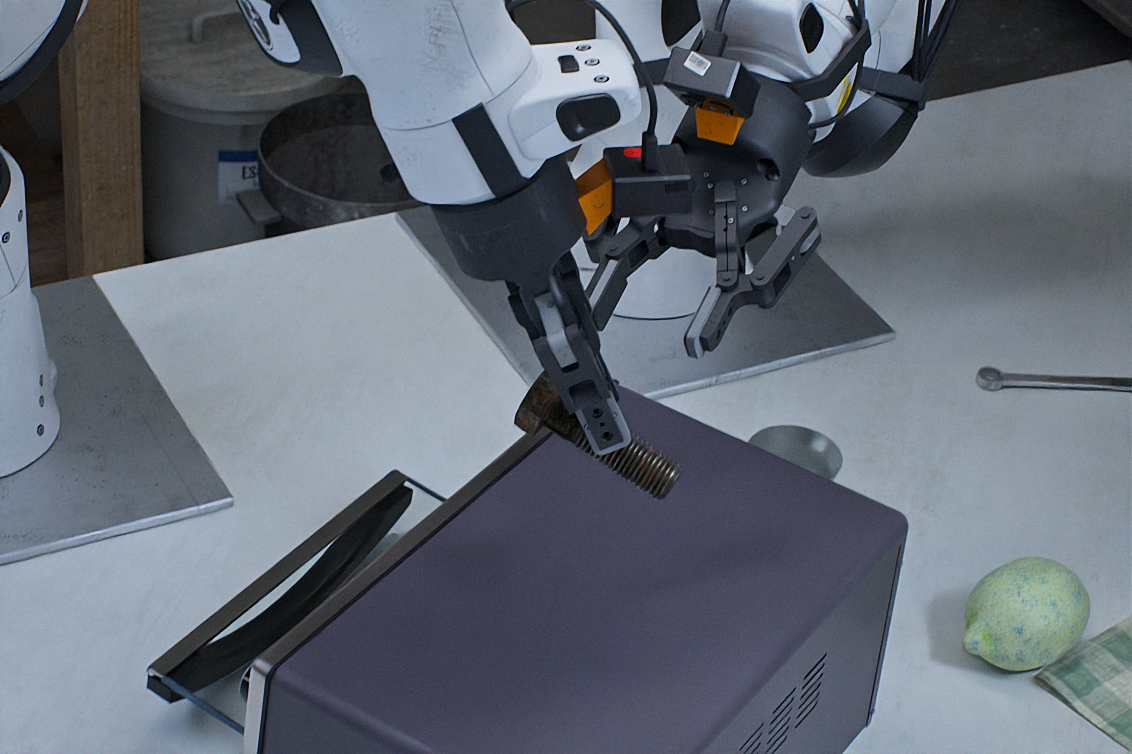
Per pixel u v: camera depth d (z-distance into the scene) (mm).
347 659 1434
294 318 2035
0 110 3265
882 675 1747
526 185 1300
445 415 1947
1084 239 2220
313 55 1297
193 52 3205
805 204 2232
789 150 1476
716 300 1436
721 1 1457
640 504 1566
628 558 1524
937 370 2044
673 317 2061
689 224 1465
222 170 3214
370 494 1780
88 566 1776
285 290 2066
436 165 1284
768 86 1476
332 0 1247
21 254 1776
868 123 1614
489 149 1275
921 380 2031
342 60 1296
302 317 2037
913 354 2060
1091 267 2185
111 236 2844
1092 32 4085
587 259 2057
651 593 1499
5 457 1830
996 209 2250
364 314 2047
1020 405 2014
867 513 1575
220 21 3275
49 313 2001
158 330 2008
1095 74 2464
